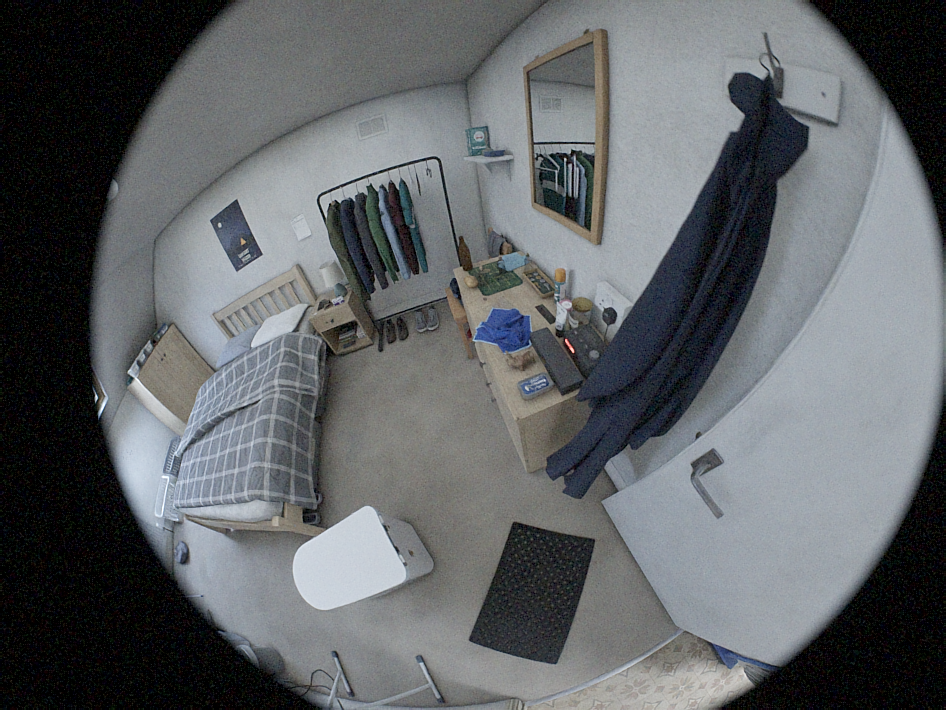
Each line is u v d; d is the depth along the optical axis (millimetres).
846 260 100
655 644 392
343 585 470
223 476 558
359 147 1345
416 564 692
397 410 1601
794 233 215
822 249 174
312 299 1819
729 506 306
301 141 1072
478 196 2028
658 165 430
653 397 454
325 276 1596
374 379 1817
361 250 1492
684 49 208
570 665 393
